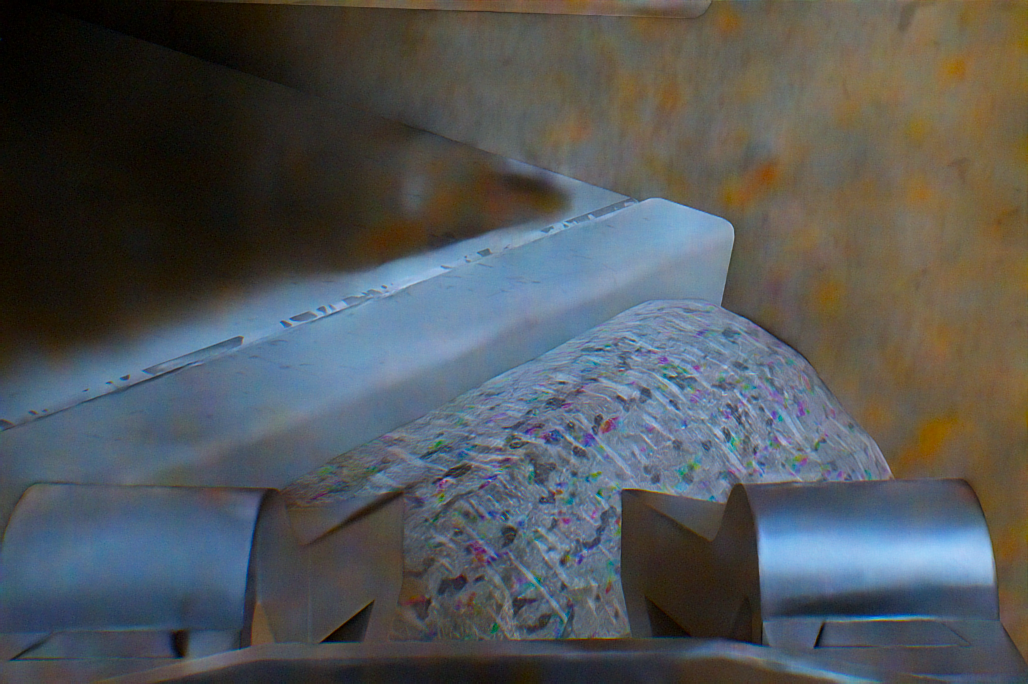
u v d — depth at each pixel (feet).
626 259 1.721
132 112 1.872
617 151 2.184
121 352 1.348
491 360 1.524
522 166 1.948
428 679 0.427
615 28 2.179
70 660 0.525
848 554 0.571
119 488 0.575
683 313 1.590
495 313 1.538
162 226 1.596
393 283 1.575
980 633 0.558
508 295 1.577
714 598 0.626
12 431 1.194
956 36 2.035
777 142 2.113
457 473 1.268
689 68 2.148
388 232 1.687
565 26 2.202
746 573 0.582
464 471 1.271
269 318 1.456
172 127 1.851
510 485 1.267
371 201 1.757
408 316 1.493
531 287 1.604
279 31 2.343
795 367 1.586
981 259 2.035
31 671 0.518
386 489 1.238
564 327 1.619
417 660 0.426
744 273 2.134
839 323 2.096
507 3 1.443
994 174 2.026
